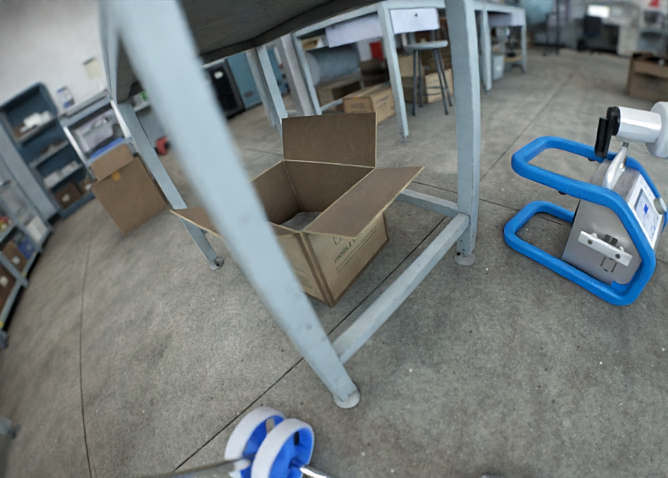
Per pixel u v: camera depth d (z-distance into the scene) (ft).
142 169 4.814
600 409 1.223
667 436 0.906
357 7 1.624
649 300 1.590
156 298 3.099
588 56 12.658
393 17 3.672
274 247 0.898
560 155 3.557
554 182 1.735
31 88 6.296
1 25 4.888
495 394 1.546
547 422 1.303
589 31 12.509
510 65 9.245
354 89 8.395
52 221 9.498
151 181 5.032
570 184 1.632
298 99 5.811
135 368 2.295
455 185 3.485
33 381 2.321
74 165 9.150
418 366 1.844
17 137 6.663
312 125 2.694
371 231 2.602
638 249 1.349
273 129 8.294
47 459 1.500
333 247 2.210
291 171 3.181
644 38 11.688
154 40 0.446
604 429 1.127
